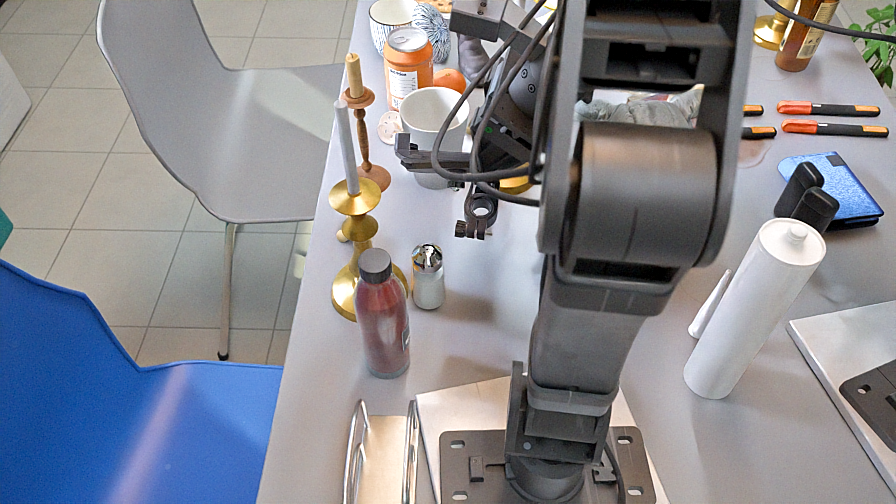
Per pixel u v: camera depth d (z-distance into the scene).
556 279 0.347
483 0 0.549
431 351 0.714
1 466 0.774
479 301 0.754
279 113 1.417
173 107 1.235
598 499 0.589
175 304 1.656
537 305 0.750
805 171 0.762
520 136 0.594
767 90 0.989
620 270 0.356
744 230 0.818
